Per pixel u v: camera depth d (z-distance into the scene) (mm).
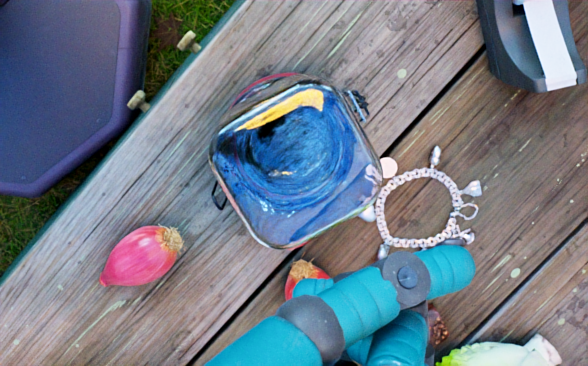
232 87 528
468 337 579
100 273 556
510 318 570
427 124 536
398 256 216
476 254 558
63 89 1176
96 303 561
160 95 1062
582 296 567
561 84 465
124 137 1076
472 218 551
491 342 562
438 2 518
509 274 562
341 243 554
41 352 568
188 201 545
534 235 556
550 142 541
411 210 550
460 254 224
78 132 1191
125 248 519
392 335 214
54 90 1176
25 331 565
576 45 526
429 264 219
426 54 525
